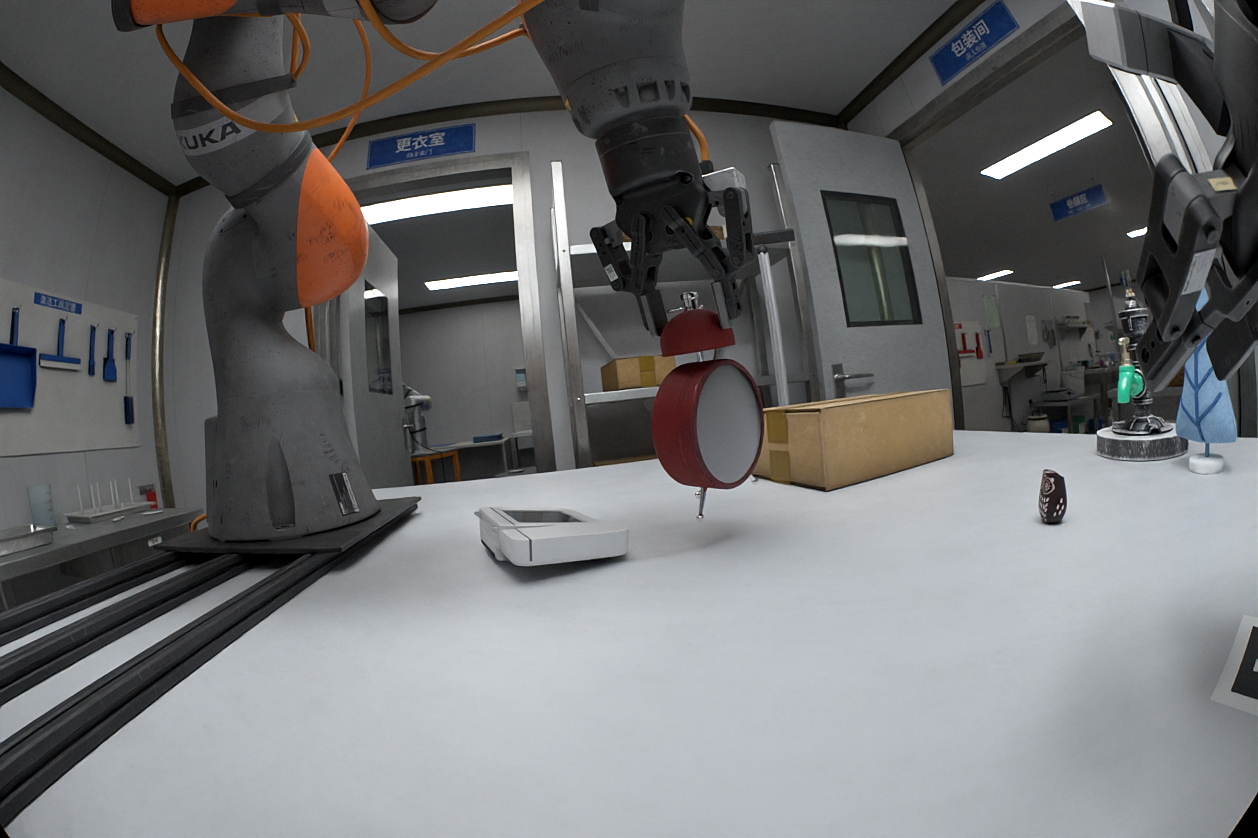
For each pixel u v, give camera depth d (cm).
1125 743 5.1
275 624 24.5
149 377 143.4
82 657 11.7
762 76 166.6
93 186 87.7
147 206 129.5
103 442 108.3
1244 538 7.3
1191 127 31.0
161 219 142.6
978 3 87.9
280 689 16.7
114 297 115.6
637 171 30.7
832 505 45.0
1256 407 29.3
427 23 114.7
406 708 16.9
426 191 243.0
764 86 174.3
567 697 18.2
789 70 160.7
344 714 15.7
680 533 43.6
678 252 142.8
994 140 191.2
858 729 12.7
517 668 21.0
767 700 16.1
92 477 99.5
